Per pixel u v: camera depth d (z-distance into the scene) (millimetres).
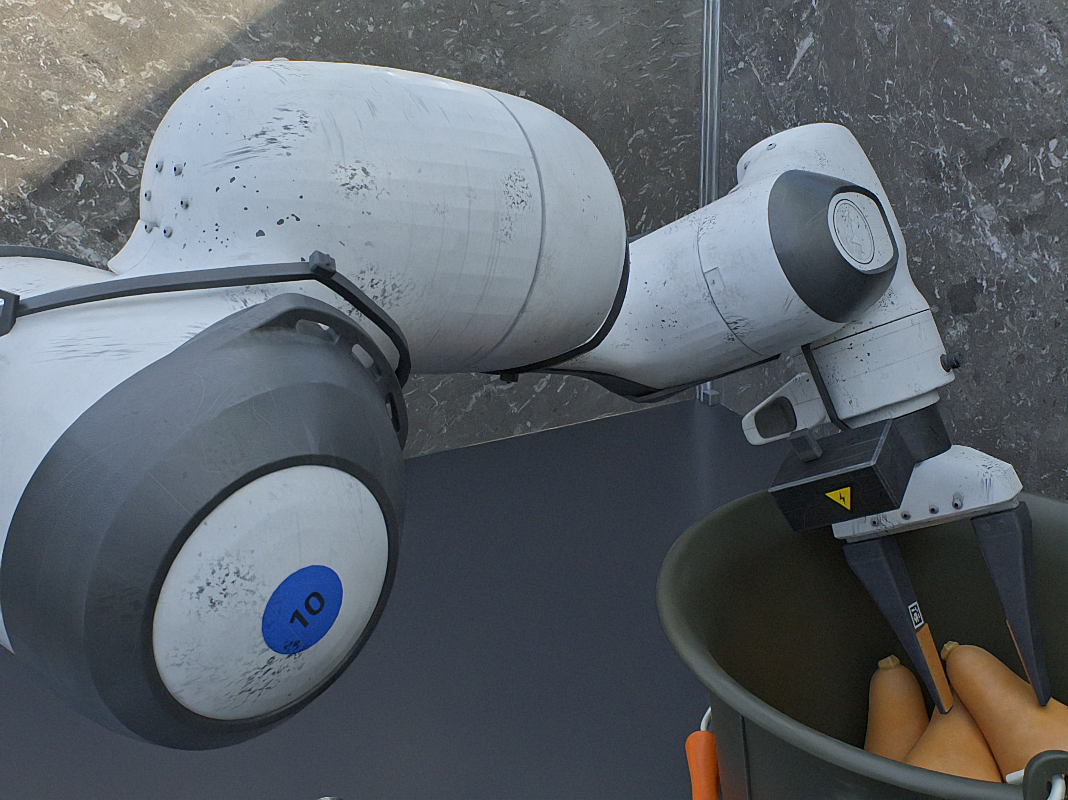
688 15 1346
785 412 658
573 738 823
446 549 1126
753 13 1290
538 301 368
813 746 454
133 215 1131
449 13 1212
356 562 262
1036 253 979
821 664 717
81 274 312
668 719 842
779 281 537
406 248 319
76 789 788
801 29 1216
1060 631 659
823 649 715
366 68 338
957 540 690
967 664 652
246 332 262
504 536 1150
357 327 289
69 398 252
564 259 368
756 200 549
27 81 1049
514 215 346
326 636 260
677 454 1347
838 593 708
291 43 1147
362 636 282
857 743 736
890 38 1094
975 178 1027
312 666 262
